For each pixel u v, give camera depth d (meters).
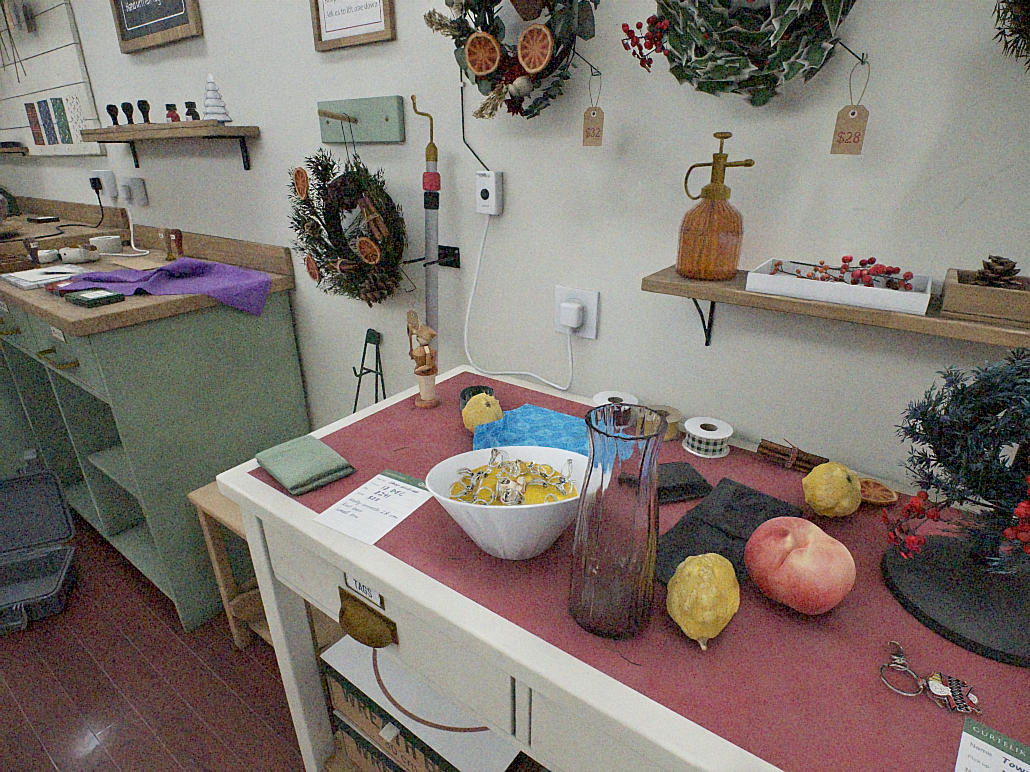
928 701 0.444
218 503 1.179
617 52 0.794
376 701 0.833
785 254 0.754
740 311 0.813
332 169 1.104
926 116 0.620
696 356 0.876
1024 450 0.520
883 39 0.619
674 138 0.788
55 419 1.795
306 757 0.991
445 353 1.203
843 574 0.492
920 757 0.403
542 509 0.518
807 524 0.533
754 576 0.536
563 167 0.902
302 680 0.904
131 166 1.777
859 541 0.630
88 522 1.858
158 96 1.547
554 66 0.829
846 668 0.475
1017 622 0.500
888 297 0.592
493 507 0.513
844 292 0.615
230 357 1.361
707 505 0.687
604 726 0.450
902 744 0.412
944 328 0.566
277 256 1.418
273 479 0.753
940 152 0.623
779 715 0.436
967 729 0.421
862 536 0.638
